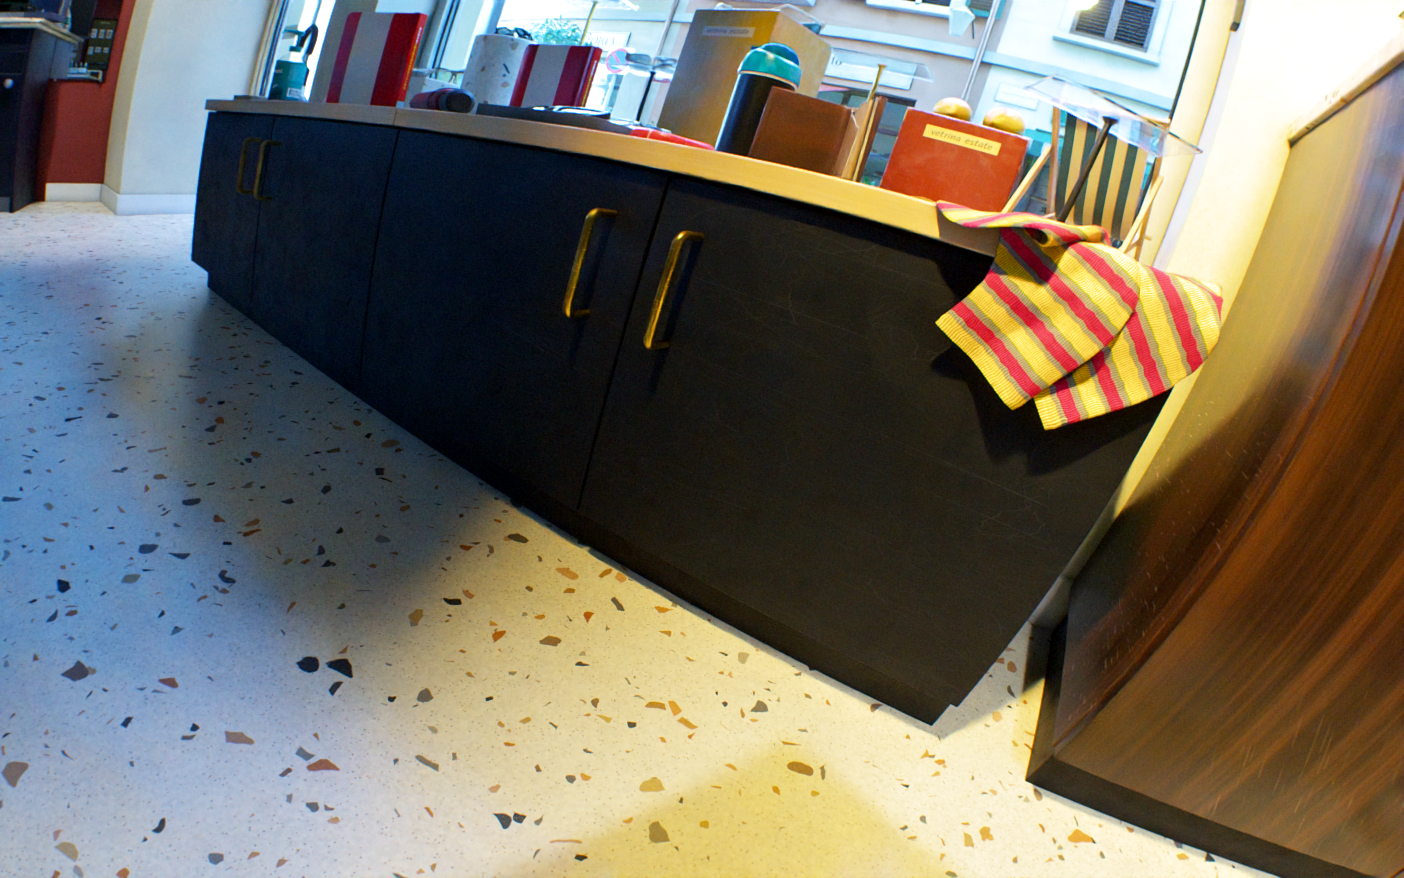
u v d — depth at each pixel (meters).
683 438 0.630
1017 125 0.753
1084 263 0.402
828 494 0.566
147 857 0.253
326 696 0.459
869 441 0.536
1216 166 0.622
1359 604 0.330
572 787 0.453
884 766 0.550
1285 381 0.410
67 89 1.712
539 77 1.029
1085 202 0.737
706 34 0.879
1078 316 0.405
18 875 0.182
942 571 0.527
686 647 0.666
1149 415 0.417
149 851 0.258
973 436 0.491
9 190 1.546
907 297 0.492
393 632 0.561
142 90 1.721
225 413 0.837
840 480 0.557
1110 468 0.440
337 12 1.413
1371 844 0.316
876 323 0.510
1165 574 0.493
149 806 0.290
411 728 0.461
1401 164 0.276
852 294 0.514
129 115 1.733
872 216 0.478
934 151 0.770
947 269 0.471
